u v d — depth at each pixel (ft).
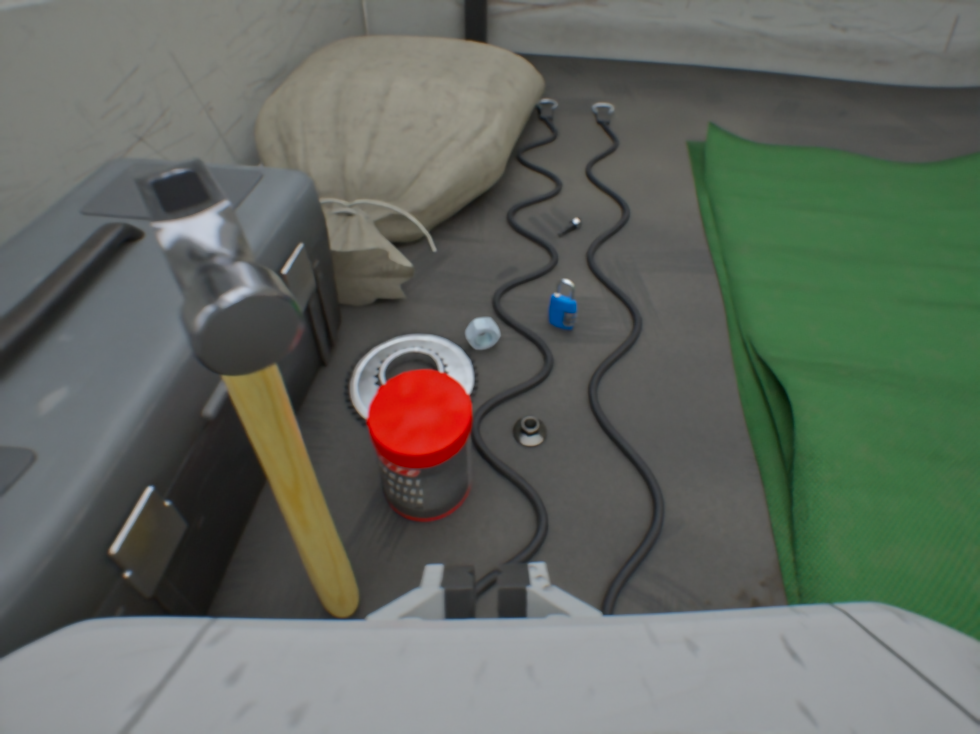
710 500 1.523
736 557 1.408
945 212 2.549
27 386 1.033
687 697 0.314
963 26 3.487
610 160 2.883
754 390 1.793
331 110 2.318
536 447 1.637
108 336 1.131
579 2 3.733
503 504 1.509
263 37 2.747
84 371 1.062
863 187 2.692
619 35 3.831
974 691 0.331
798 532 1.421
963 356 1.898
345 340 1.943
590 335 1.971
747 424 1.701
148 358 1.090
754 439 1.658
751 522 1.476
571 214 2.524
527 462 1.601
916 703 0.317
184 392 1.121
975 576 1.322
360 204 2.161
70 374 1.056
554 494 1.531
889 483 1.454
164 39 2.067
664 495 1.533
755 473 1.583
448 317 2.031
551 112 3.224
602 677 0.335
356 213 2.085
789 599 1.325
